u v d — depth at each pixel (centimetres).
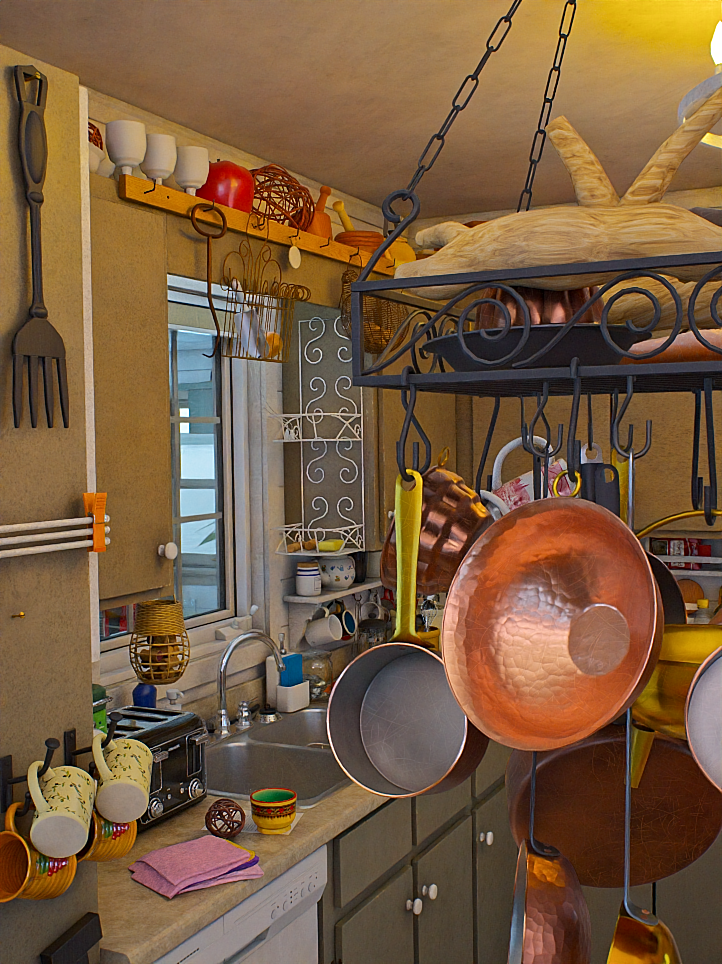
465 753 86.8
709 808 106.8
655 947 85.4
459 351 94.9
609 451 352.7
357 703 95.8
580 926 93.1
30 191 153.0
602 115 280.8
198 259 242.3
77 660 164.1
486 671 89.0
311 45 227.9
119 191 217.9
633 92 262.2
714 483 95.3
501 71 246.0
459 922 291.1
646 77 251.2
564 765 104.8
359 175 341.2
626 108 275.0
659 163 84.2
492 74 247.9
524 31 221.7
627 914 87.7
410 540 90.7
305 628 336.1
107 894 189.0
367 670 94.5
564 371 85.0
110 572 213.0
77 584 164.1
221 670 286.5
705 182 356.9
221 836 215.2
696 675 77.4
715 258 79.8
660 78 252.0
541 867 95.2
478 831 303.6
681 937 315.8
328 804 234.7
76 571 163.9
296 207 304.1
